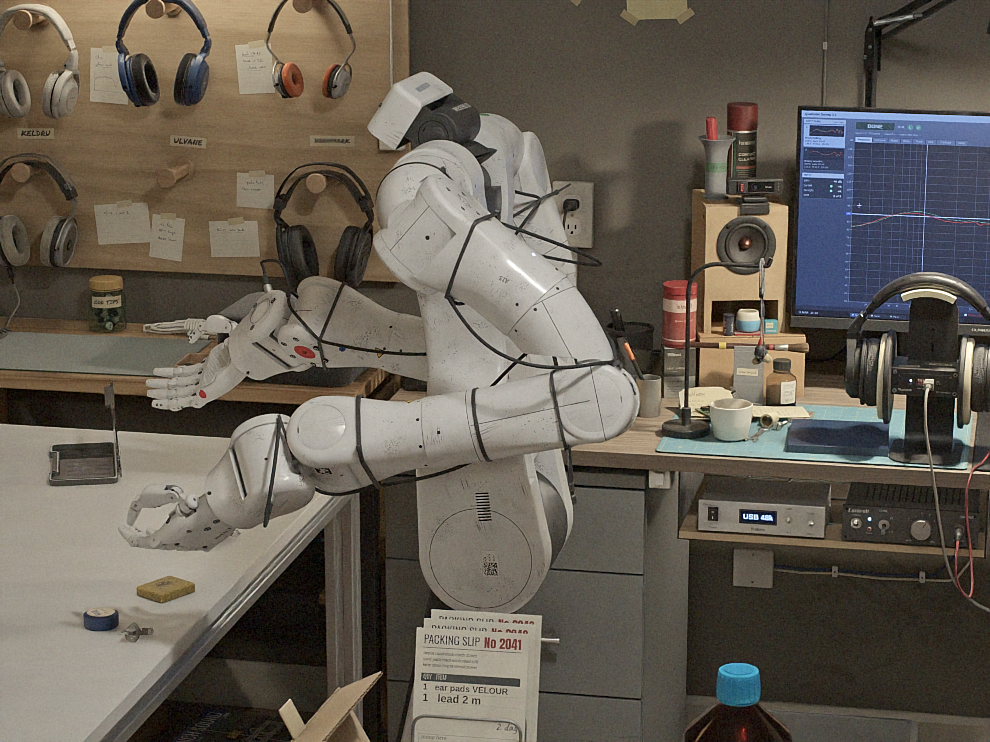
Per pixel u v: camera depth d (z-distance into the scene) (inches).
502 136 121.97
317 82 176.43
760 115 171.83
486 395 109.04
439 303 118.35
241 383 167.67
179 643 117.28
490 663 91.67
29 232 183.73
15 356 174.32
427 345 119.55
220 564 127.78
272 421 110.51
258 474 109.62
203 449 147.87
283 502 110.18
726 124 172.47
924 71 168.81
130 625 116.99
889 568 177.79
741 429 153.96
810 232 162.32
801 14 169.58
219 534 114.25
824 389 166.84
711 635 181.78
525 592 119.38
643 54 172.47
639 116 173.58
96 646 116.46
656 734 165.83
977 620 177.39
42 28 179.67
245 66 177.22
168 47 178.07
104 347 176.79
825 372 171.17
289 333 129.79
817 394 165.60
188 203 180.62
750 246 163.36
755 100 171.65
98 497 138.76
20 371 170.78
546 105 174.74
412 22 175.27
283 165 178.44
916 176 160.19
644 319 177.05
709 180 164.92
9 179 183.04
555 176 175.85
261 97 177.55
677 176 174.06
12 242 180.44
